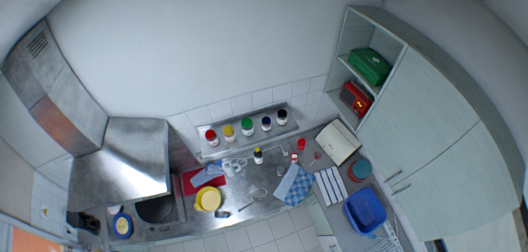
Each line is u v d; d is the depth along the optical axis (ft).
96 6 1.330
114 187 2.192
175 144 4.006
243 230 6.497
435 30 2.089
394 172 2.813
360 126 3.551
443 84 1.585
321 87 4.467
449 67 1.685
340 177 4.960
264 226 6.619
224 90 3.440
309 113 5.234
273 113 4.317
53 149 2.277
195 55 2.632
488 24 0.999
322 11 2.787
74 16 1.187
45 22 0.801
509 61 0.811
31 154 1.761
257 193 4.732
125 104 2.686
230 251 5.924
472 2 1.117
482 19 1.077
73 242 2.562
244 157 5.428
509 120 0.996
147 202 3.844
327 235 4.976
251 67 3.255
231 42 2.708
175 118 3.444
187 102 3.296
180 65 2.651
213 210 4.022
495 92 1.242
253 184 4.896
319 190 4.756
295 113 4.955
